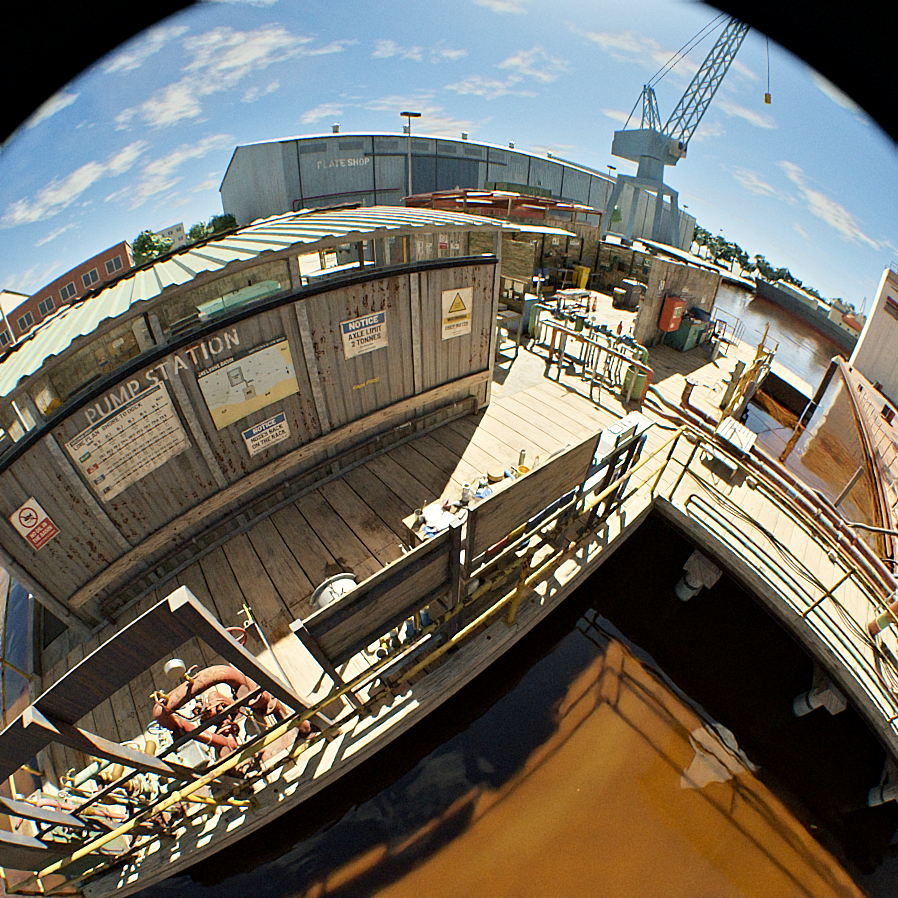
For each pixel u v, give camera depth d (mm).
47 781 1600
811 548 3651
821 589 2598
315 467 3793
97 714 2294
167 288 1714
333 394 3436
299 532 3676
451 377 4318
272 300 2348
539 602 3052
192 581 3282
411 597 1979
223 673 1482
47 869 662
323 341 2956
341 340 3066
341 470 4159
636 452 3488
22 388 1129
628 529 3813
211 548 3506
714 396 6085
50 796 1163
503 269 7713
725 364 7591
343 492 4024
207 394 2516
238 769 2254
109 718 2301
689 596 4450
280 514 3830
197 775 1570
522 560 2181
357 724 2568
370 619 1837
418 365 3866
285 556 3490
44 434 1542
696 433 3167
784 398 9425
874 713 2068
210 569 3378
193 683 1386
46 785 1571
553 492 2367
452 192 7171
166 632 1014
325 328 2881
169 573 3255
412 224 2581
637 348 5250
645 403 5140
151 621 944
